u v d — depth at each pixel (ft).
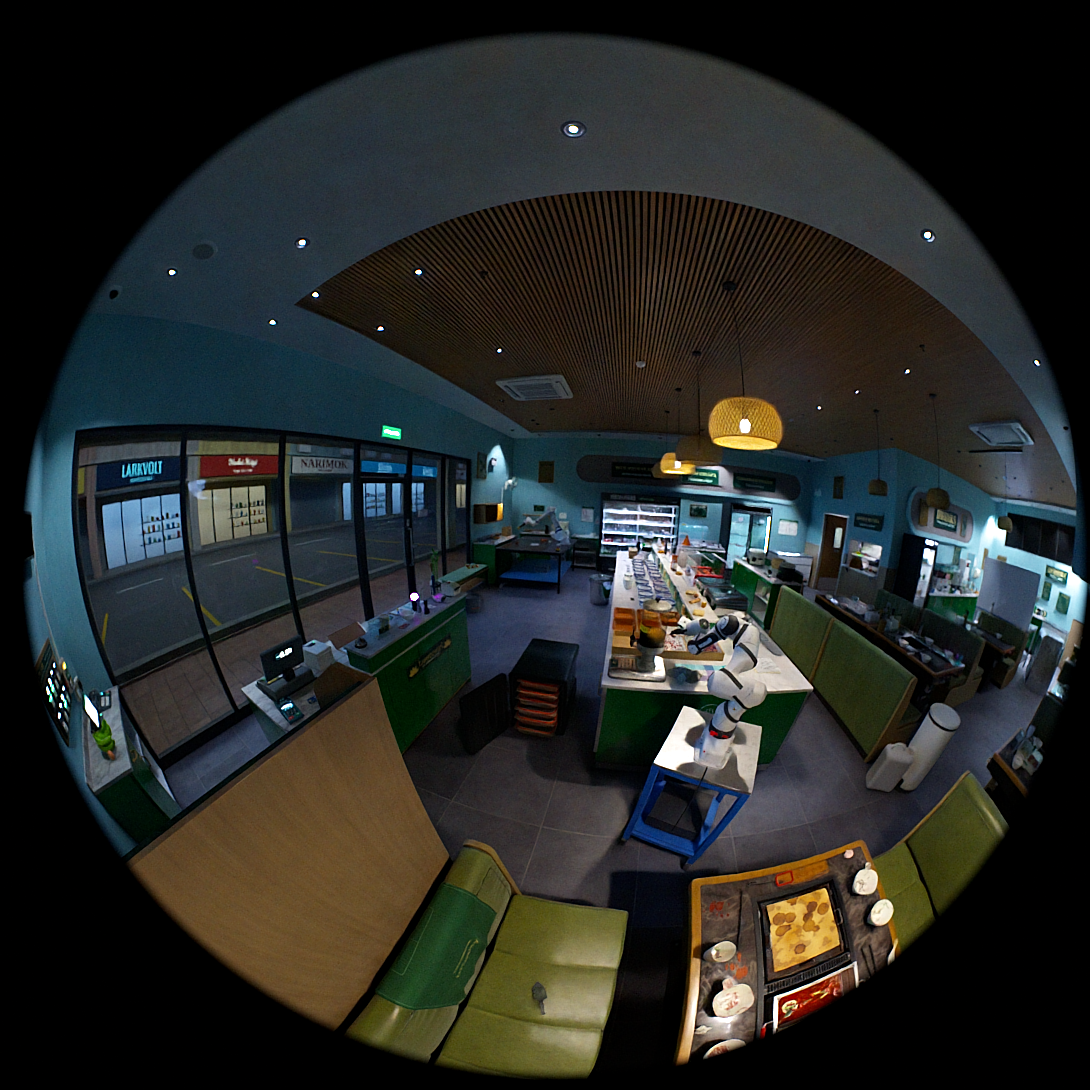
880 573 11.733
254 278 2.123
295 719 3.131
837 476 16.462
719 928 0.972
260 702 3.195
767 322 5.093
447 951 0.762
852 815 2.668
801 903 0.831
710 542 23.699
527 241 3.676
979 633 3.575
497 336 7.905
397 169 1.261
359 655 4.831
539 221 3.137
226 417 4.220
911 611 7.373
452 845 3.657
